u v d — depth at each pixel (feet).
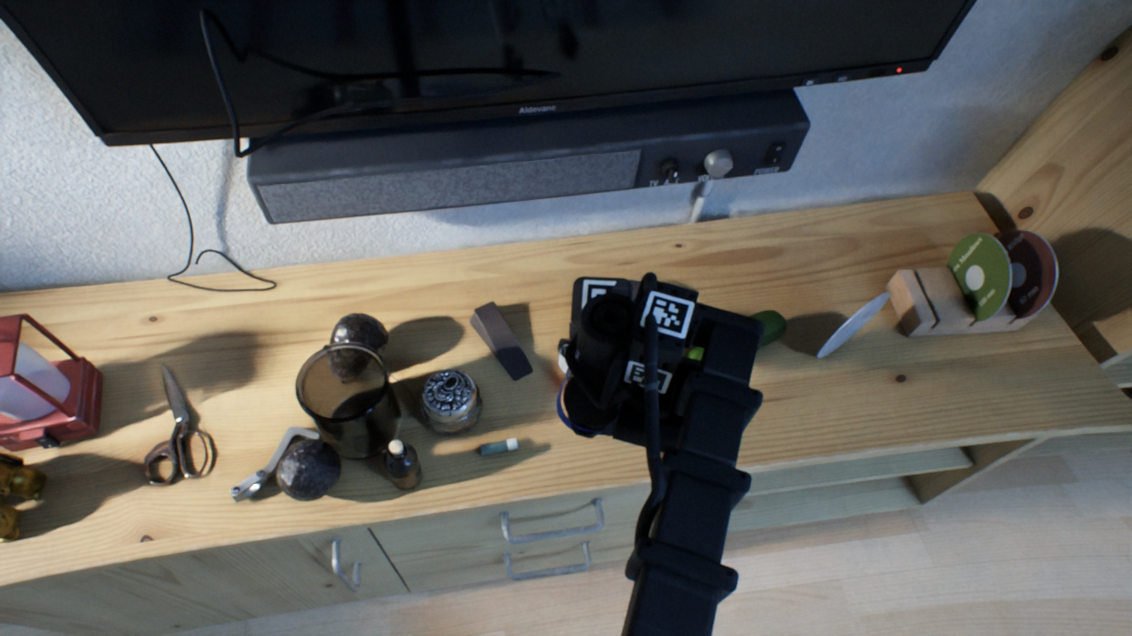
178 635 4.114
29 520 2.739
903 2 2.517
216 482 2.817
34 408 2.732
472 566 3.728
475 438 2.929
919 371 3.133
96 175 2.934
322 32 2.260
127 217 3.151
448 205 2.915
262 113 2.487
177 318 3.228
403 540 3.130
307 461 2.566
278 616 4.167
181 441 2.909
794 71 2.689
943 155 3.635
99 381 3.008
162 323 3.212
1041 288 3.008
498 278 3.379
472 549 3.440
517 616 4.178
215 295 3.299
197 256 3.429
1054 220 3.462
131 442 2.905
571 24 2.366
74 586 2.911
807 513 4.244
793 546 4.425
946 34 2.663
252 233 3.346
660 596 1.204
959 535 4.487
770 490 3.703
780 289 3.364
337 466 2.647
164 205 3.119
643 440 1.645
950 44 3.034
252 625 4.140
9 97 2.614
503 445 2.863
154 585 3.098
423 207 2.903
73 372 2.889
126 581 2.982
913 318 3.166
